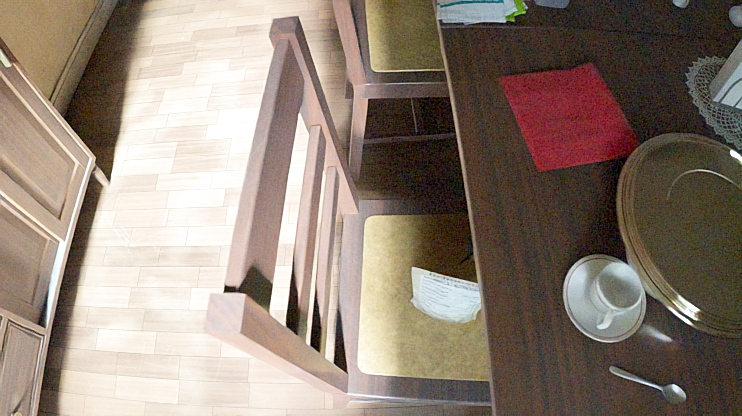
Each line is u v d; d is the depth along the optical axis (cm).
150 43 191.4
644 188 54.9
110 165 157.8
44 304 114.2
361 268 88.3
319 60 180.1
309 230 61.0
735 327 44.7
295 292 56.2
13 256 102.8
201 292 132.9
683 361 47.6
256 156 45.6
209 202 148.6
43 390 116.3
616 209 54.3
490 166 62.5
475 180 61.5
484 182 61.3
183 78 178.5
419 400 75.7
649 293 49.3
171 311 129.9
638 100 68.3
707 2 83.2
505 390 47.7
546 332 50.8
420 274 69.9
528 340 50.4
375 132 160.9
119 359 122.2
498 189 60.7
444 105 166.4
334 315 128.8
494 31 76.6
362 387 76.9
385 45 118.6
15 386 94.0
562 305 52.3
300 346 51.8
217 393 117.8
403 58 115.9
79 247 141.1
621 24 78.1
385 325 82.1
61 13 166.8
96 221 146.0
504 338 50.7
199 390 118.2
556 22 78.0
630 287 49.2
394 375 77.6
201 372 120.8
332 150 75.1
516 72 71.5
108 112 171.3
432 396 75.7
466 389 76.1
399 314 83.1
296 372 54.5
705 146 58.3
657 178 55.7
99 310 129.9
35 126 111.6
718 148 58.1
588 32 76.7
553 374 48.2
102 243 141.7
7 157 99.8
